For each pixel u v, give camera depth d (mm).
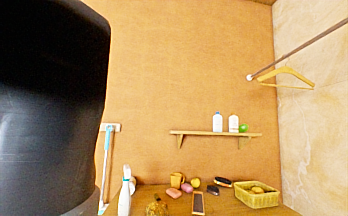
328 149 812
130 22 1013
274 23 1255
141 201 682
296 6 1053
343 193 737
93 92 52
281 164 1114
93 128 54
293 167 1014
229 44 1156
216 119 937
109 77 940
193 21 1115
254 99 1142
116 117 919
